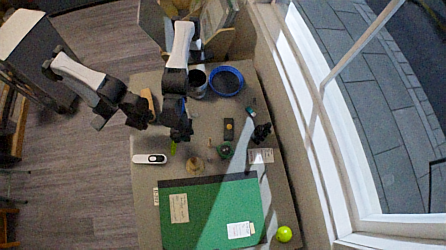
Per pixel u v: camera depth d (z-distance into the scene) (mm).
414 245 332
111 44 1985
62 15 2149
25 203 1309
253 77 1032
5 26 945
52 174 1438
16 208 1277
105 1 2227
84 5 2167
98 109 752
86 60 1887
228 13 914
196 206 774
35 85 1159
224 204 786
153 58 1945
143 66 1900
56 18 2125
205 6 1213
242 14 1238
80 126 1621
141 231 725
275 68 860
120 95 598
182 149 864
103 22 2112
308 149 713
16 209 1244
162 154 849
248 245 732
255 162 869
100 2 2215
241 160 868
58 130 1585
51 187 1397
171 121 536
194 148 870
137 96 578
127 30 2074
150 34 948
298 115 761
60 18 2126
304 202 821
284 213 797
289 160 930
